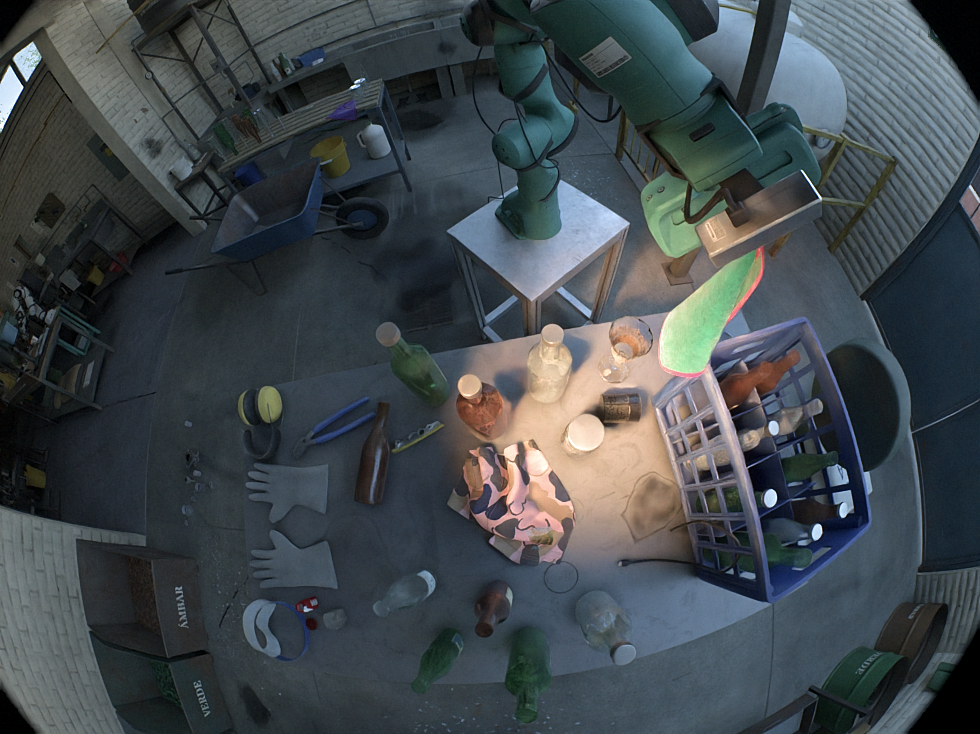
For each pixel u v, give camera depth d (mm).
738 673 883
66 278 2376
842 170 1227
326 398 846
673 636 505
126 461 1902
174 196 2323
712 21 146
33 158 1114
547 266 968
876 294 1269
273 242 1783
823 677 634
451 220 2151
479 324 1606
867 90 609
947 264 532
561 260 969
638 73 165
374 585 653
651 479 652
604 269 1222
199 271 2536
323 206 2020
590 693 1033
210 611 1383
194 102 2326
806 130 801
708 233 180
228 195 3000
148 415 2021
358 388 842
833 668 631
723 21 986
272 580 669
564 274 950
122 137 1503
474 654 565
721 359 529
